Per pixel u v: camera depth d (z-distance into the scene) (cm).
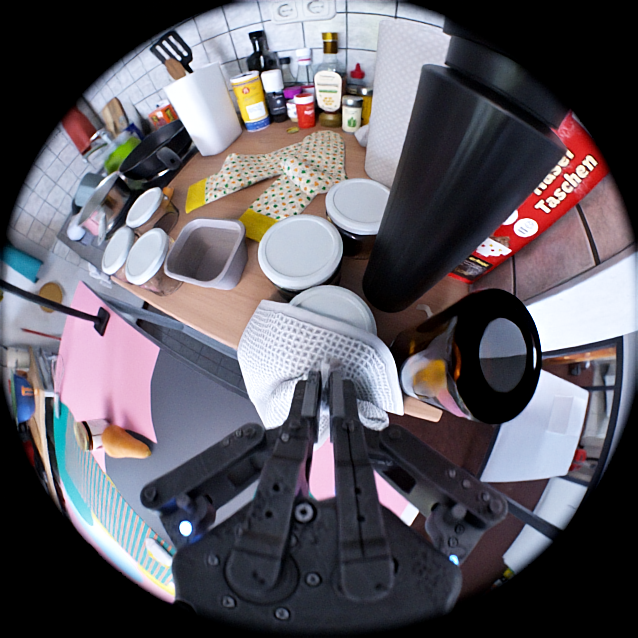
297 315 16.8
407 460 5.7
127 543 16.7
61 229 42.0
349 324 16.9
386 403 20.1
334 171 29.0
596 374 81.9
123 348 31.2
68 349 32.5
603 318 6.3
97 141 38.9
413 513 21.7
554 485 56.8
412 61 8.7
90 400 28.5
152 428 27.0
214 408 27.8
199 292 26.0
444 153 5.4
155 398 28.4
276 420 21.0
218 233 24.2
